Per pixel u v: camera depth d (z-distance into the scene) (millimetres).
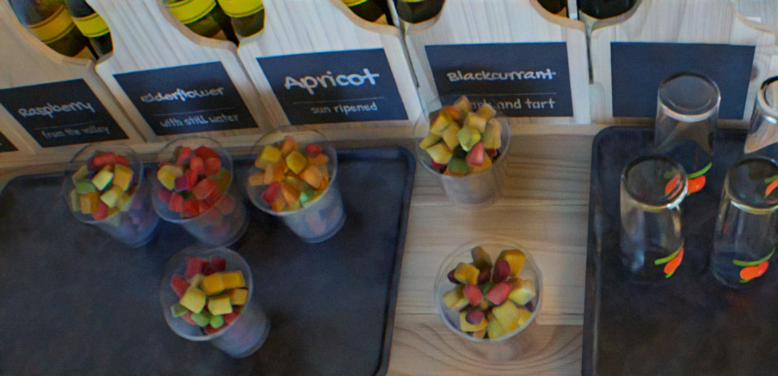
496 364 759
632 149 840
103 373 751
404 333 770
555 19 719
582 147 846
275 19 694
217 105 803
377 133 855
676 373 752
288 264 793
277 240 804
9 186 826
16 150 844
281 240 804
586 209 818
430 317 776
